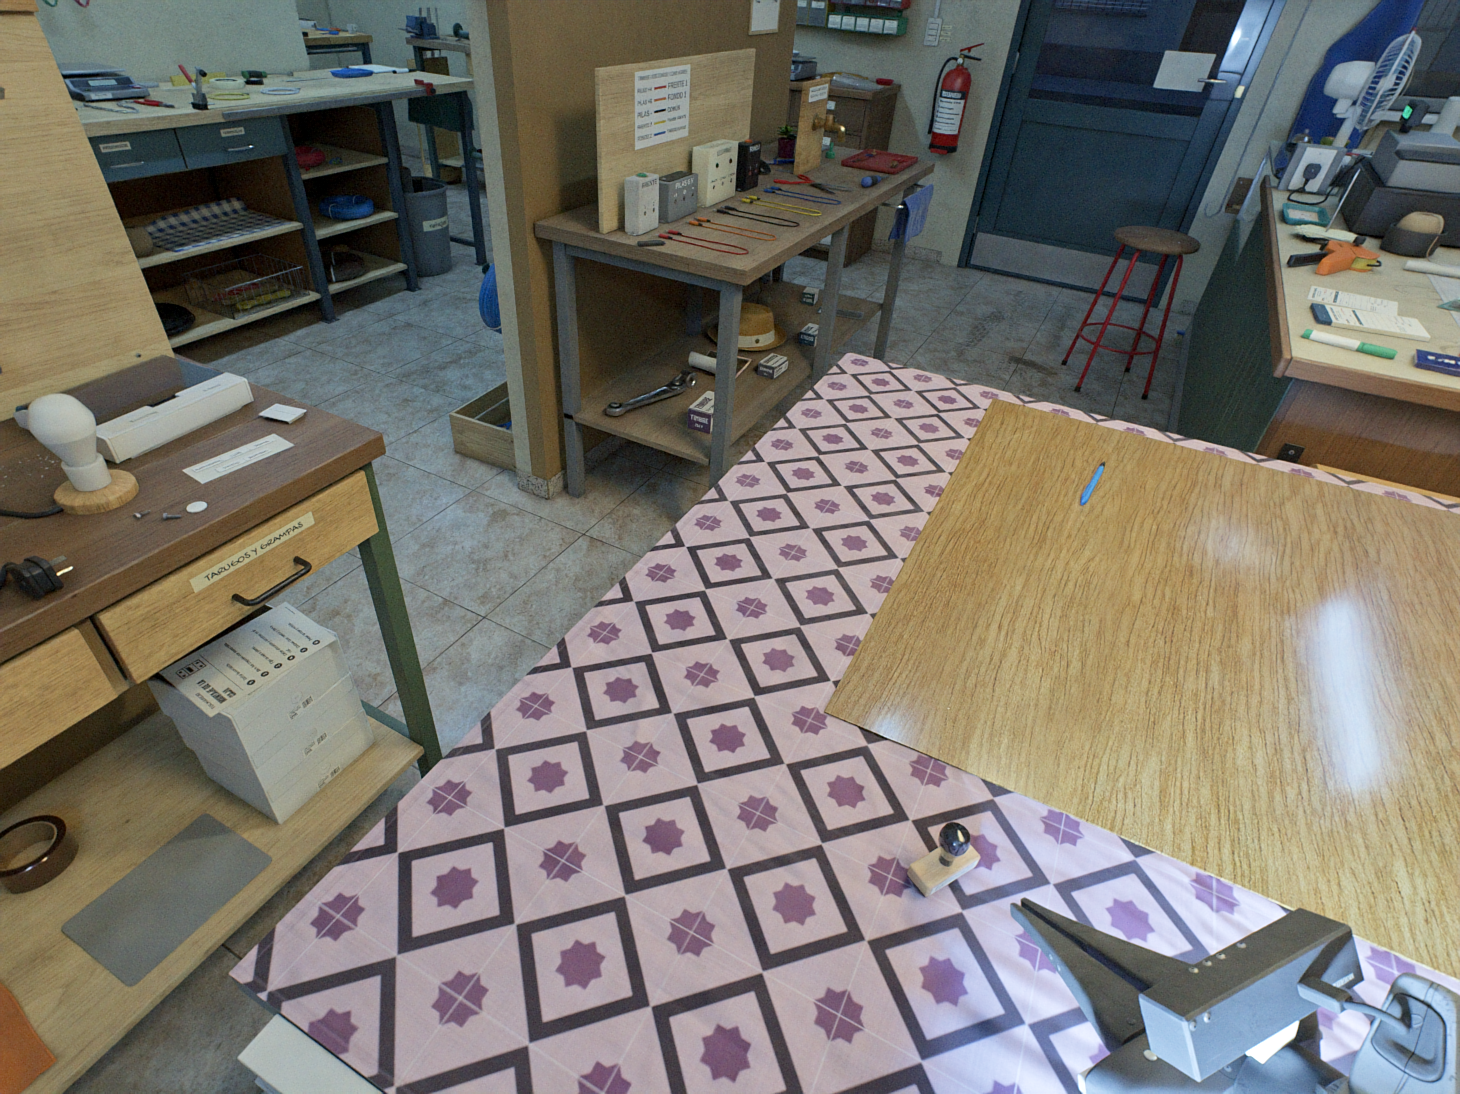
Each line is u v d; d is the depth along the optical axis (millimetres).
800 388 3234
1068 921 538
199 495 969
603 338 2470
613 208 1953
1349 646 906
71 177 1059
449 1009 552
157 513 935
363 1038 535
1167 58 3753
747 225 2088
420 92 3484
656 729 759
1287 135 3655
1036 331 3892
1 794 1338
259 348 3270
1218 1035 379
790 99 4194
